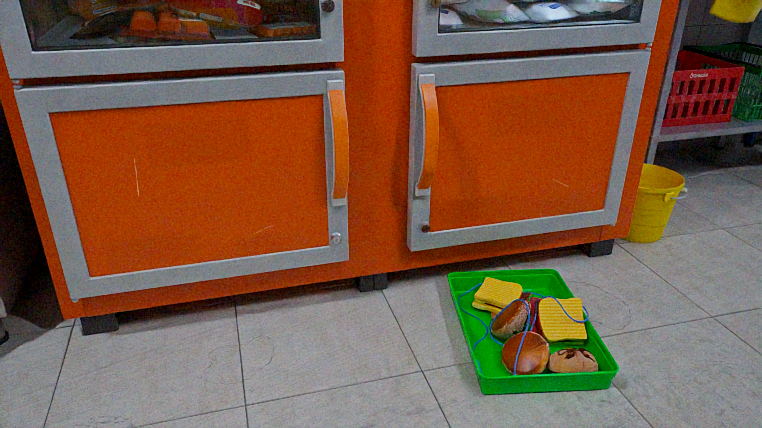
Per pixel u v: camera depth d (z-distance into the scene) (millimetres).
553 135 1555
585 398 1316
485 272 1667
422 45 1350
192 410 1282
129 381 1362
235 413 1274
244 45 1248
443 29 1380
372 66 1387
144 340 1493
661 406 1297
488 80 1431
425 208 1538
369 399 1311
